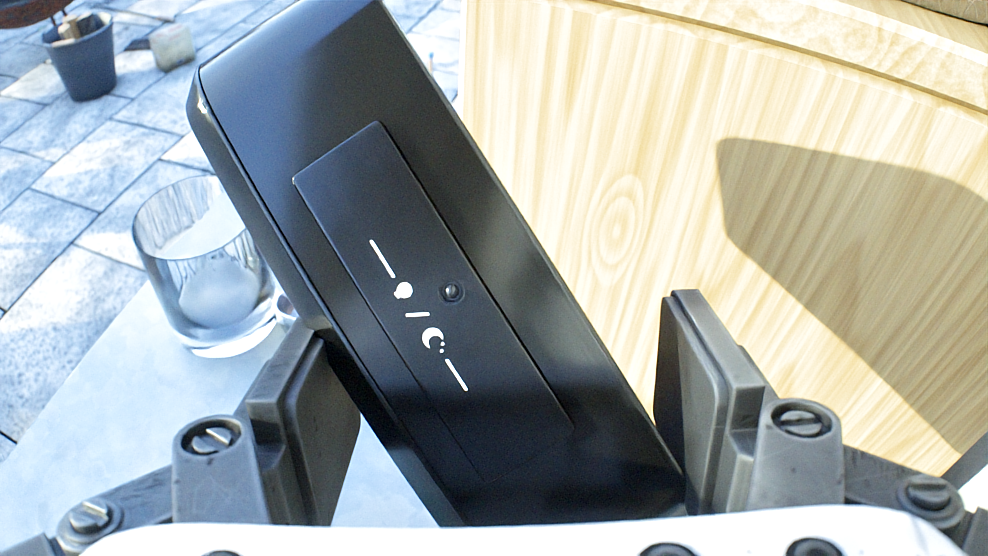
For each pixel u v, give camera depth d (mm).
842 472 75
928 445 280
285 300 428
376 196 108
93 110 2173
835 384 273
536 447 108
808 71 187
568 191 249
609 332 295
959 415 261
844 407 281
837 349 259
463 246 109
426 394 110
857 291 236
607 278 273
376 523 337
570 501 110
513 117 234
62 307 1488
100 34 2076
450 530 62
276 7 2868
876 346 251
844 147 200
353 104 109
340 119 109
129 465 343
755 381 93
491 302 108
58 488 324
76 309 1489
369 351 110
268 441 94
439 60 2524
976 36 174
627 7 195
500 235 109
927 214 204
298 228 109
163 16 2740
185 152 1996
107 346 403
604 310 286
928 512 72
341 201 108
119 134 2060
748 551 55
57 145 2004
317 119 109
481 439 108
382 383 110
